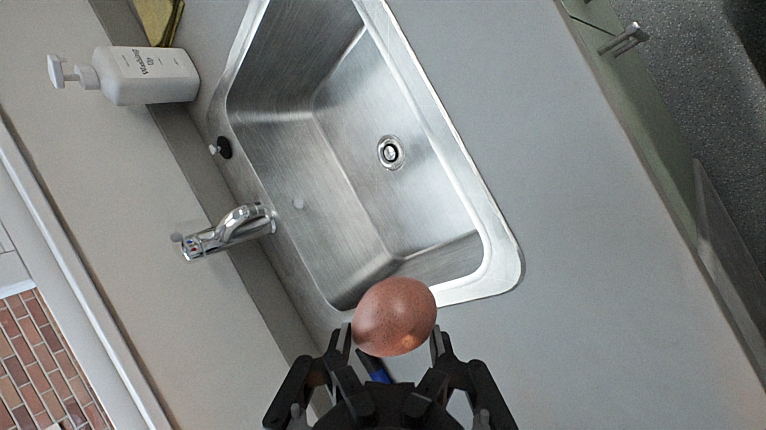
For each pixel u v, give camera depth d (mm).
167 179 605
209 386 539
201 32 525
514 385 374
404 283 248
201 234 501
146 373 497
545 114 260
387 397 196
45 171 503
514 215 305
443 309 403
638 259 255
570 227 278
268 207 577
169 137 615
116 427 551
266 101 595
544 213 287
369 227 667
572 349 315
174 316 542
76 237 499
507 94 273
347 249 622
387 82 533
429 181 548
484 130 295
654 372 276
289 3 421
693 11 788
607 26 588
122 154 574
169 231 579
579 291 292
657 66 859
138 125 605
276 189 578
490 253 331
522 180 289
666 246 241
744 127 801
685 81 837
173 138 619
